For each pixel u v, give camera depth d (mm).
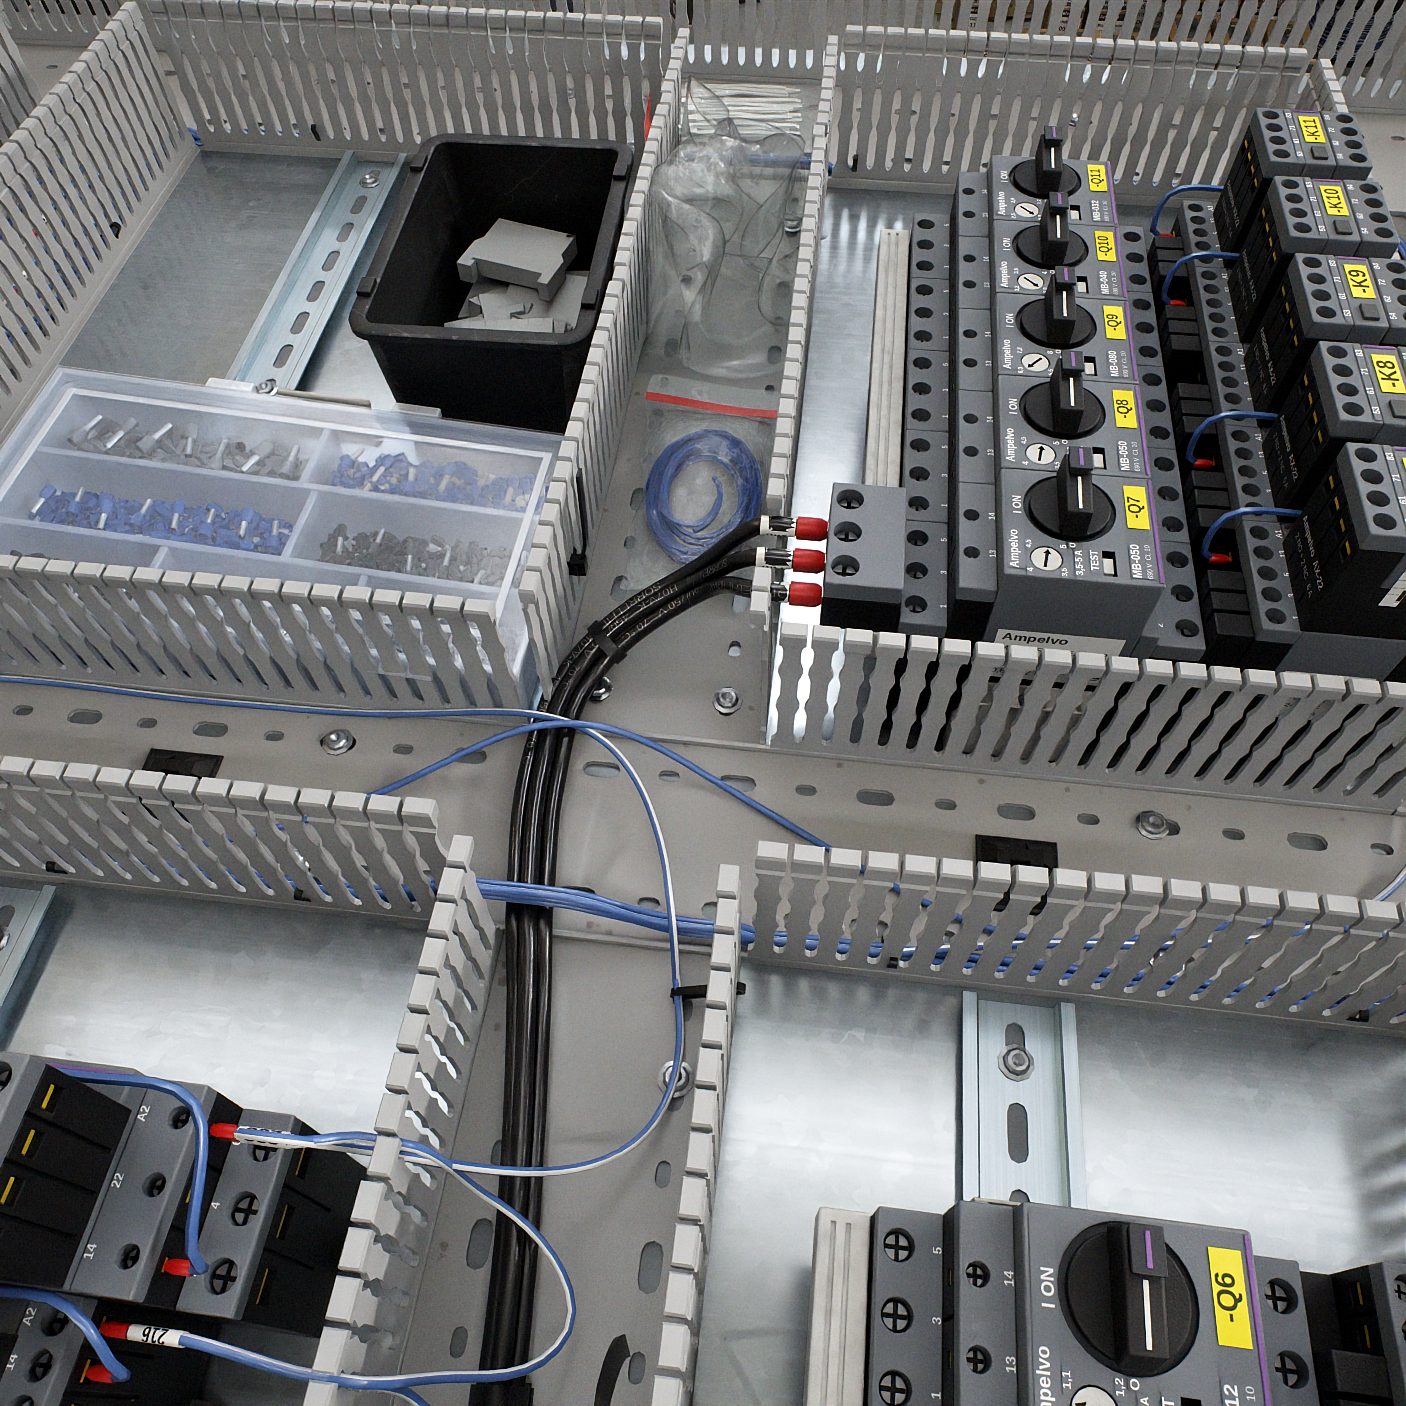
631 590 452
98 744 415
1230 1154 332
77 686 427
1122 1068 347
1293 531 350
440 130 609
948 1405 235
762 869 308
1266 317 388
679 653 434
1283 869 381
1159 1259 218
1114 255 416
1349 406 332
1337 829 389
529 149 515
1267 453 376
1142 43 531
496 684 392
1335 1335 257
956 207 456
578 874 383
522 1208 314
